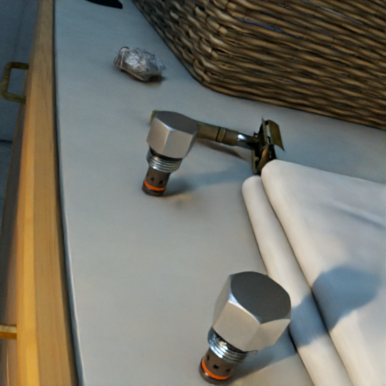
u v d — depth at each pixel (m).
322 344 0.191
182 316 0.199
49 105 0.313
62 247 0.211
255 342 0.152
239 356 0.160
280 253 0.237
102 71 0.398
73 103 0.330
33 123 0.289
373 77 0.491
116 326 0.183
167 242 0.237
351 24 0.437
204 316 0.203
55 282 0.189
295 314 0.206
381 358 0.170
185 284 0.216
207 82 0.442
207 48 0.436
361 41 0.452
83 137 0.295
